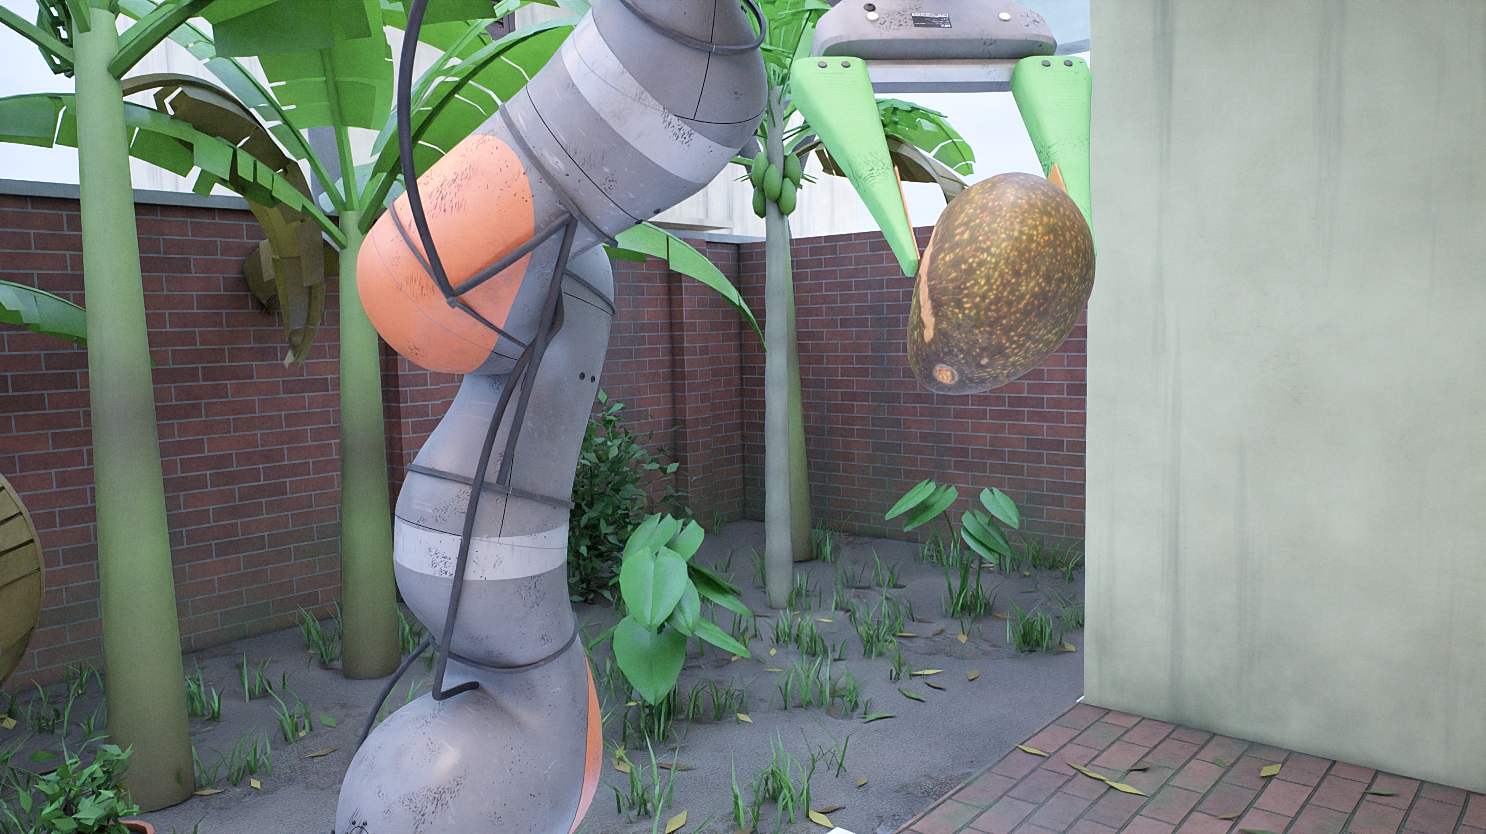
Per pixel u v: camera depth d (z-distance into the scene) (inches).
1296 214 130.32
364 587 172.57
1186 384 141.14
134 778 125.59
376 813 30.03
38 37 121.17
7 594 113.28
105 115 123.42
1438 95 119.37
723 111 25.60
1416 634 125.80
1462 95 117.87
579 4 103.27
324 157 262.30
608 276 32.84
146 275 182.11
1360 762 131.14
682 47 24.45
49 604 173.07
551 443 31.31
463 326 27.67
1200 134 136.98
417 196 22.99
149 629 126.10
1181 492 142.91
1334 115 126.53
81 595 176.67
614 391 268.01
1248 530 137.56
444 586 30.02
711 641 147.44
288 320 175.83
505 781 31.10
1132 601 148.88
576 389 32.02
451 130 161.44
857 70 19.04
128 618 125.03
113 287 123.80
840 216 536.74
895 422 271.64
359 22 122.74
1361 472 128.16
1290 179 130.40
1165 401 143.22
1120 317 146.28
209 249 190.01
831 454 286.44
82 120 122.90
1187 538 142.93
